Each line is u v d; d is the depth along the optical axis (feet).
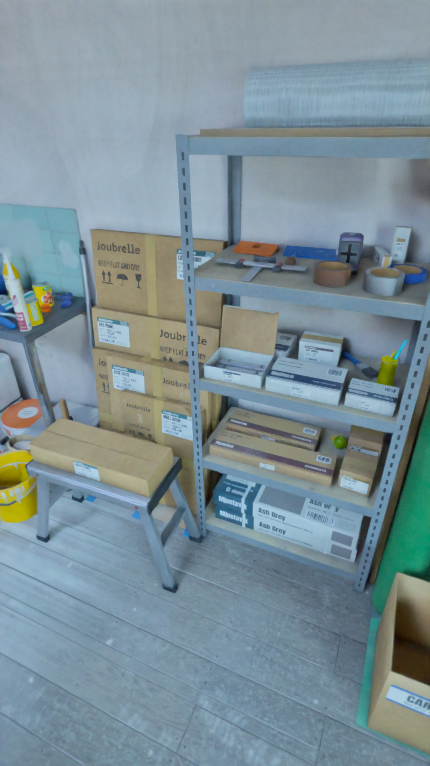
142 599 5.764
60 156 5.863
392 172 4.406
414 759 4.298
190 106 4.878
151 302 6.142
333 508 5.886
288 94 3.829
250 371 5.205
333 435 6.123
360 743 4.415
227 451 5.653
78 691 4.857
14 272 6.786
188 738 4.476
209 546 6.448
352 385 4.629
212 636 5.342
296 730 4.516
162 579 5.797
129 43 4.812
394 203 4.535
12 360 8.538
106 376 6.794
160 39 4.667
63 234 6.460
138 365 6.304
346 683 4.879
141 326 6.262
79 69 5.179
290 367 4.943
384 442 5.975
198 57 4.604
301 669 5.009
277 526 6.039
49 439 5.706
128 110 5.183
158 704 4.737
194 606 5.670
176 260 5.723
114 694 4.826
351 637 5.300
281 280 4.275
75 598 5.803
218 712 4.665
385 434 5.945
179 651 5.200
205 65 4.615
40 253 6.824
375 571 5.719
